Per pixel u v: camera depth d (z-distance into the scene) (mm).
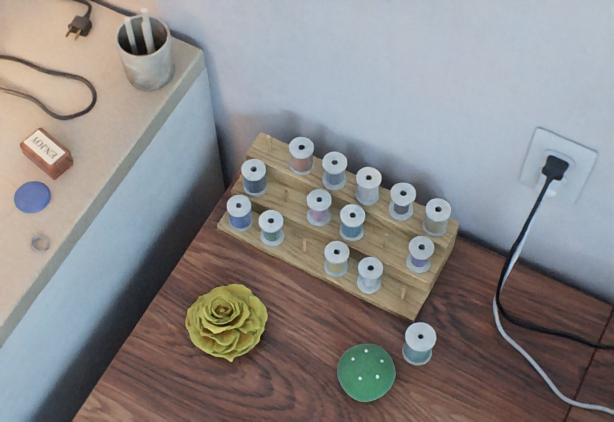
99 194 1210
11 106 1263
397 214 1283
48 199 1196
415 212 1290
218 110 1448
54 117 1251
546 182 1126
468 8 1023
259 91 1351
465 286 1320
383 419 1238
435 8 1047
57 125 1250
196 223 1560
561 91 1055
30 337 1207
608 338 1285
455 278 1326
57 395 1357
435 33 1079
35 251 1165
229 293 1274
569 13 960
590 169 1129
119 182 1246
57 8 1336
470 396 1251
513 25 1010
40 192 1199
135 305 1475
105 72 1287
